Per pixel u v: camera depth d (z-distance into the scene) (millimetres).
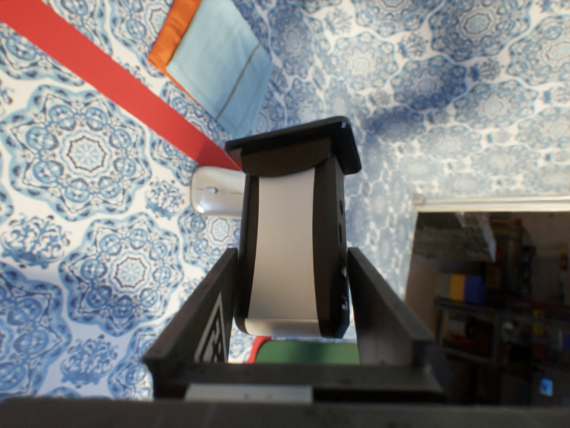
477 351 4642
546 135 574
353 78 587
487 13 420
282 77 464
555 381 5547
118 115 289
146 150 309
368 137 681
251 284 130
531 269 6243
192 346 74
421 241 2632
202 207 339
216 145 373
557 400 5432
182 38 327
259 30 427
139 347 305
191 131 347
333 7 475
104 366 281
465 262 5771
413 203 898
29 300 240
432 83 546
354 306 120
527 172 679
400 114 635
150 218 312
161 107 320
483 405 5920
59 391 255
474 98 548
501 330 3659
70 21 260
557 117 533
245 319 124
